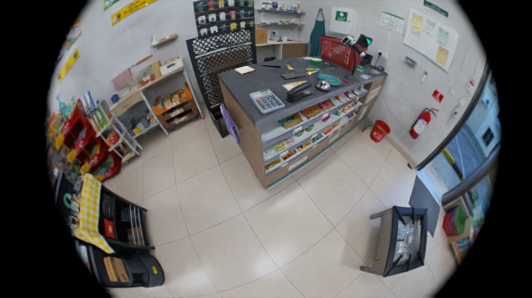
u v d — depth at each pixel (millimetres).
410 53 715
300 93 569
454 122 427
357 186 1115
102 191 350
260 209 1022
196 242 755
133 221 599
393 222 522
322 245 774
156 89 1385
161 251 587
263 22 1524
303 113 725
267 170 845
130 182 1010
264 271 641
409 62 787
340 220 908
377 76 925
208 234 828
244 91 601
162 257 544
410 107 1017
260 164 717
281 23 1643
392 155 1332
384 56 1037
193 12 995
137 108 1301
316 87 610
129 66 869
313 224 914
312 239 822
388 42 899
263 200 1080
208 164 1320
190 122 1800
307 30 1879
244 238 839
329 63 979
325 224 902
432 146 804
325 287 485
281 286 538
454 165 815
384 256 401
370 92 1065
